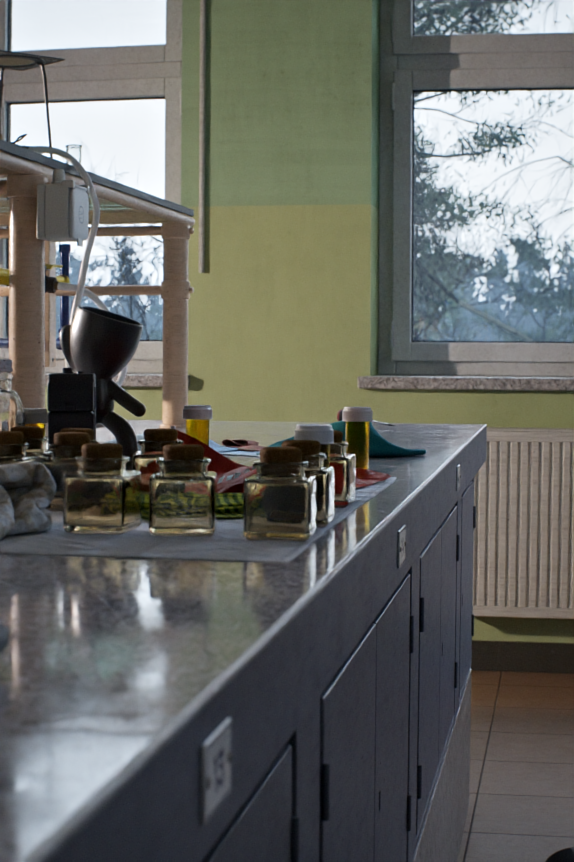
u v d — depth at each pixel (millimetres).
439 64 5107
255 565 1214
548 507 4797
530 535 4814
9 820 552
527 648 4951
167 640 901
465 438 2929
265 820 1043
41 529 1398
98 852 577
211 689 771
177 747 697
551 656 4938
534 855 3141
